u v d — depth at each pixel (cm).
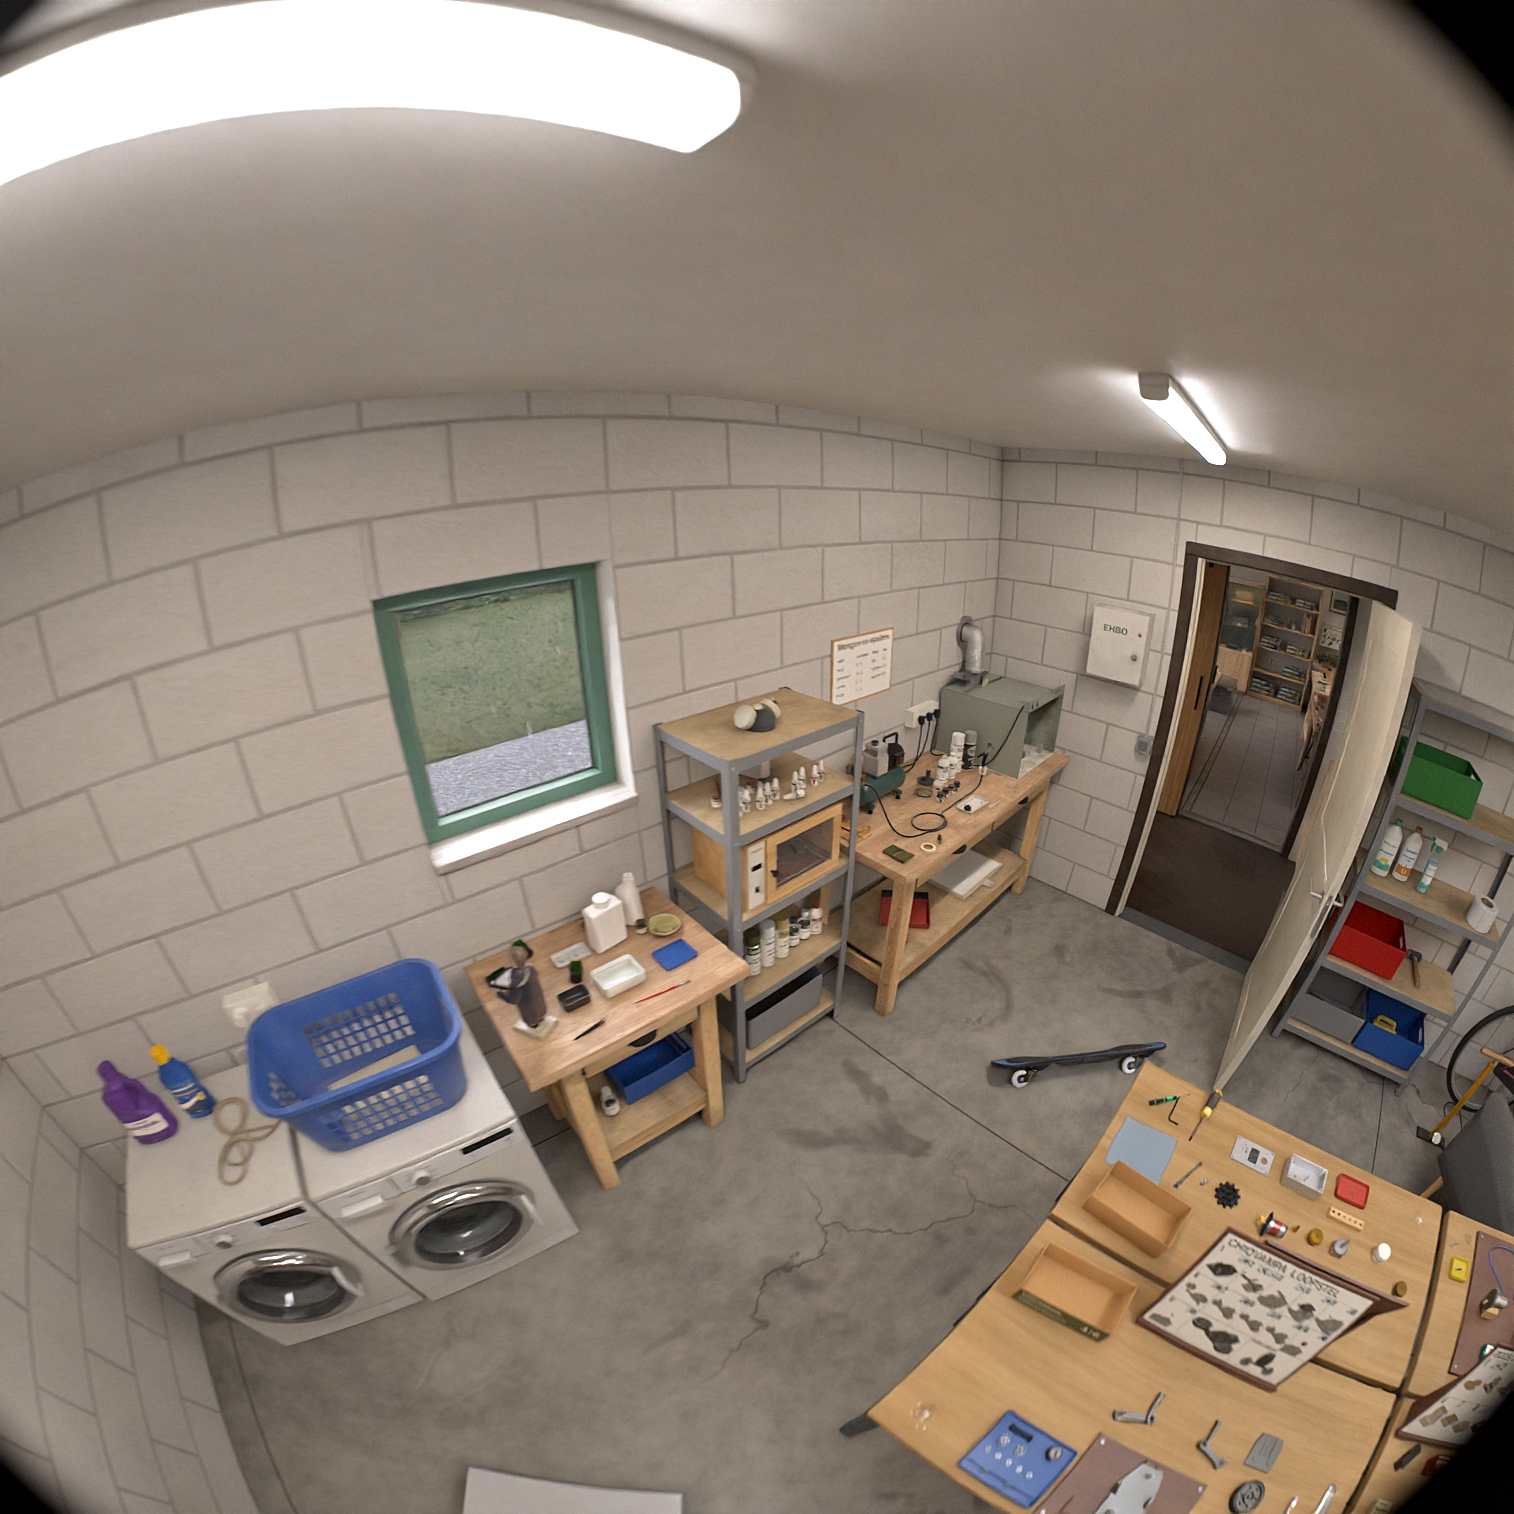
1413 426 56.3
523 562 152.4
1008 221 45.5
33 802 80.7
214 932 120.9
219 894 120.4
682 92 22.9
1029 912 313.9
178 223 23.9
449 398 124.7
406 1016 144.2
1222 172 22.8
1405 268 18.7
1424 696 122.2
